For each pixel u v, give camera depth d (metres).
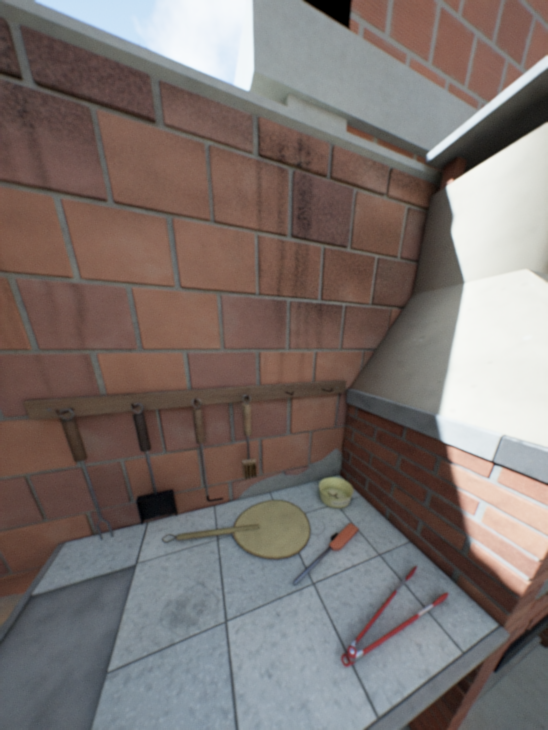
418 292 0.753
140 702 0.335
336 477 0.903
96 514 0.621
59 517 0.593
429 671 0.369
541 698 0.764
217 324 0.583
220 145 0.481
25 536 0.570
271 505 0.735
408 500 0.606
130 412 0.574
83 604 0.467
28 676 0.366
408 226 0.698
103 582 0.510
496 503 0.417
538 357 0.410
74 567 0.535
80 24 0.363
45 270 0.440
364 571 0.530
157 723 0.317
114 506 0.637
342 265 0.658
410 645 0.400
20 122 0.374
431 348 0.605
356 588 0.493
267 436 0.748
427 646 0.399
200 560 0.554
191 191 0.482
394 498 0.659
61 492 0.569
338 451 0.889
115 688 0.348
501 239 0.540
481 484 0.437
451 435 0.471
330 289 0.667
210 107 0.454
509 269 0.532
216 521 0.678
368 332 0.766
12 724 0.320
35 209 0.411
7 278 0.427
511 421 0.397
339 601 0.468
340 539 0.600
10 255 0.417
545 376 0.390
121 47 0.385
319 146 0.541
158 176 0.456
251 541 0.598
